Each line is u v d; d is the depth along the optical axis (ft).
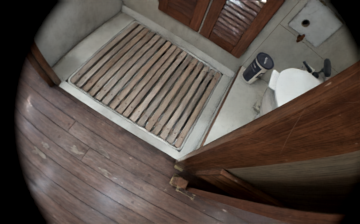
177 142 2.704
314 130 0.483
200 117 2.988
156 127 2.685
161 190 2.392
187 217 2.364
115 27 3.115
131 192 2.263
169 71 3.132
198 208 2.456
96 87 2.606
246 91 3.011
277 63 2.785
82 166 2.175
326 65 1.930
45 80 2.175
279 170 0.909
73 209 1.952
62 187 1.999
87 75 2.625
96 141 2.347
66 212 1.907
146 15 3.216
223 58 3.277
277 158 0.757
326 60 1.981
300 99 0.471
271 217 0.651
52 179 1.986
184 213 2.373
